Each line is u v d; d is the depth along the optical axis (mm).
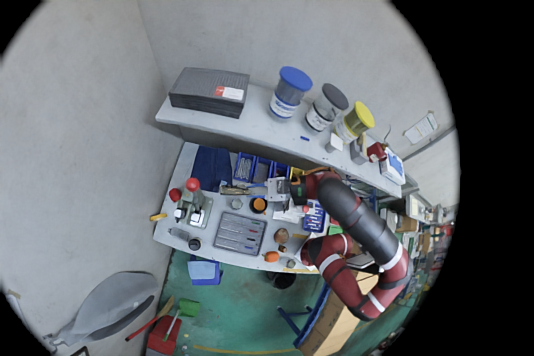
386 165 353
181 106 450
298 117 452
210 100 396
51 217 211
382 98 259
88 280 329
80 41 150
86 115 282
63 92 183
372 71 211
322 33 212
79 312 210
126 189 568
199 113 452
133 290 556
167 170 972
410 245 647
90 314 243
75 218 302
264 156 1022
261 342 1099
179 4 234
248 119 445
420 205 447
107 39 220
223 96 384
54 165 215
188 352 1043
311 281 1379
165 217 902
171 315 1279
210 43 371
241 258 843
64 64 147
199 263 1118
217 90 391
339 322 452
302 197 436
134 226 681
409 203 483
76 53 161
